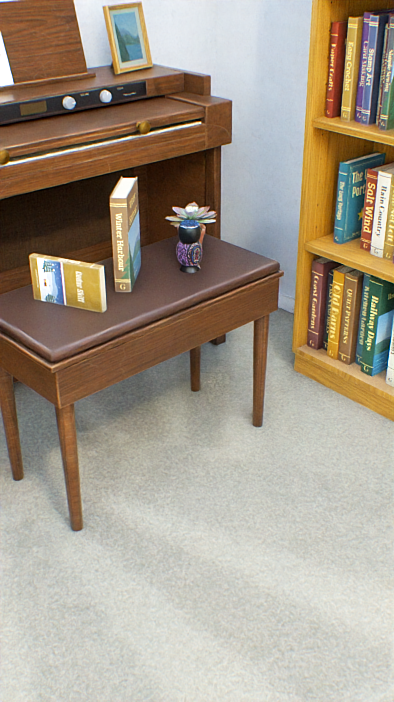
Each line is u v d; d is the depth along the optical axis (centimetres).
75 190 241.9
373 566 171.9
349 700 143.1
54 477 199.3
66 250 247.7
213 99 221.6
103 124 199.8
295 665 149.7
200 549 176.7
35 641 155.0
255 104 260.3
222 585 167.4
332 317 227.0
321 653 152.1
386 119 192.7
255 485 196.0
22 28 210.9
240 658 151.2
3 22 207.4
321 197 219.7
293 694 144.2
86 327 165.8
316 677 147.4
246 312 193.3
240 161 274.4
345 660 150.6
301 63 240.5
